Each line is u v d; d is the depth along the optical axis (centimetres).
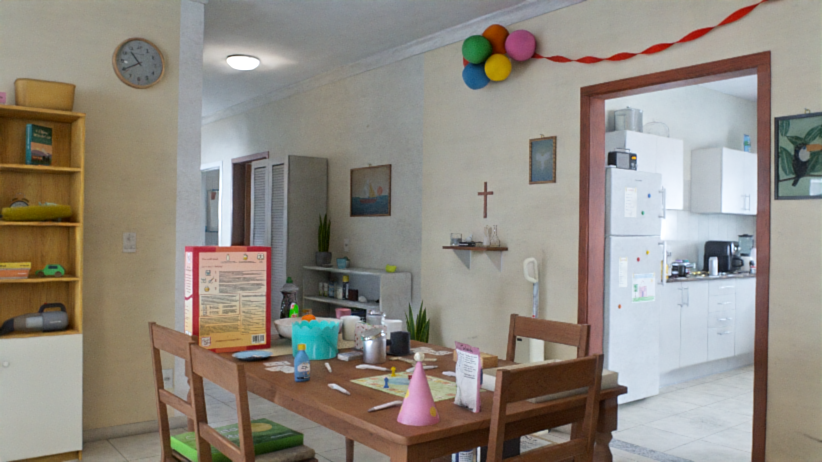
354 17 475.1
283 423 429.3
